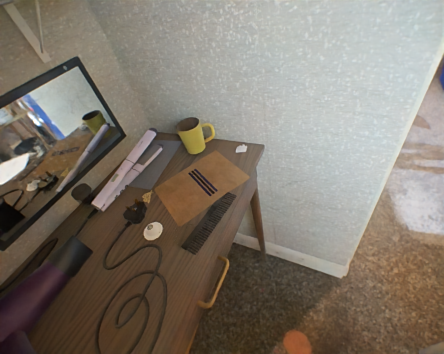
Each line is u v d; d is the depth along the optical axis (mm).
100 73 652
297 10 415
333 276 1037
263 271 1119
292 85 516
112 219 583
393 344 837
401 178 1315
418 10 350
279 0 416
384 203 1230
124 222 567
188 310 401
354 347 855
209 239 482
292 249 1064
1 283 522
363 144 543
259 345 920
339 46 426
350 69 445
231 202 535
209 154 680
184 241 492
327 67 460
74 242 471
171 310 400
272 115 595
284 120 590
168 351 362
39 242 580
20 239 542
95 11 604
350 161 592
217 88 609
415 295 924
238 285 1099
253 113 616
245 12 454
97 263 500
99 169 698
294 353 880
